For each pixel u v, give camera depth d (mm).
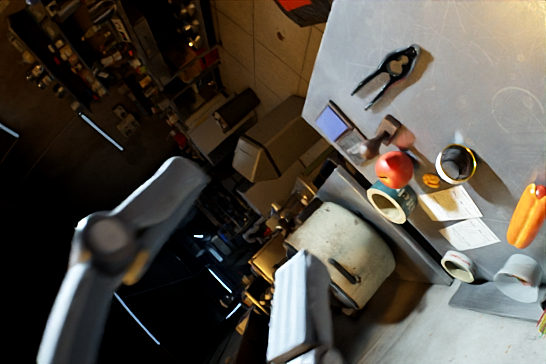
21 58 1165
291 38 1815
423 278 834
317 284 81
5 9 728
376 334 839
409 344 658
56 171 2417
